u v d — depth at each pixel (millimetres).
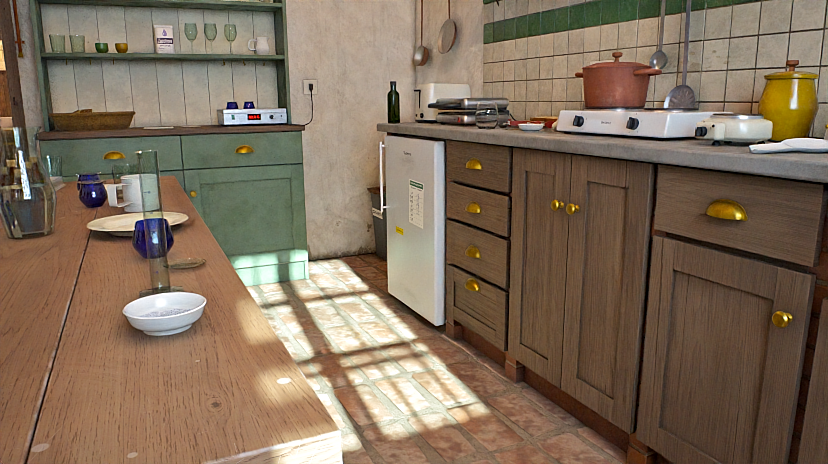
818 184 1118
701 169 1356
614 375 1695
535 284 2000
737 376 1330
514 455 1757
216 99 3501
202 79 3447
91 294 806
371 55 3860
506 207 2096
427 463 1725
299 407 504
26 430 467
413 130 2647
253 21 3502
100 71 3220
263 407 504
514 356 2145
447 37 3506
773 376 1241
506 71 3036
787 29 1720
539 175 1920
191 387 540
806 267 1176
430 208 2584
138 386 542
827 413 1143
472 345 2545
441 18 3614
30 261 979
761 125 1390
